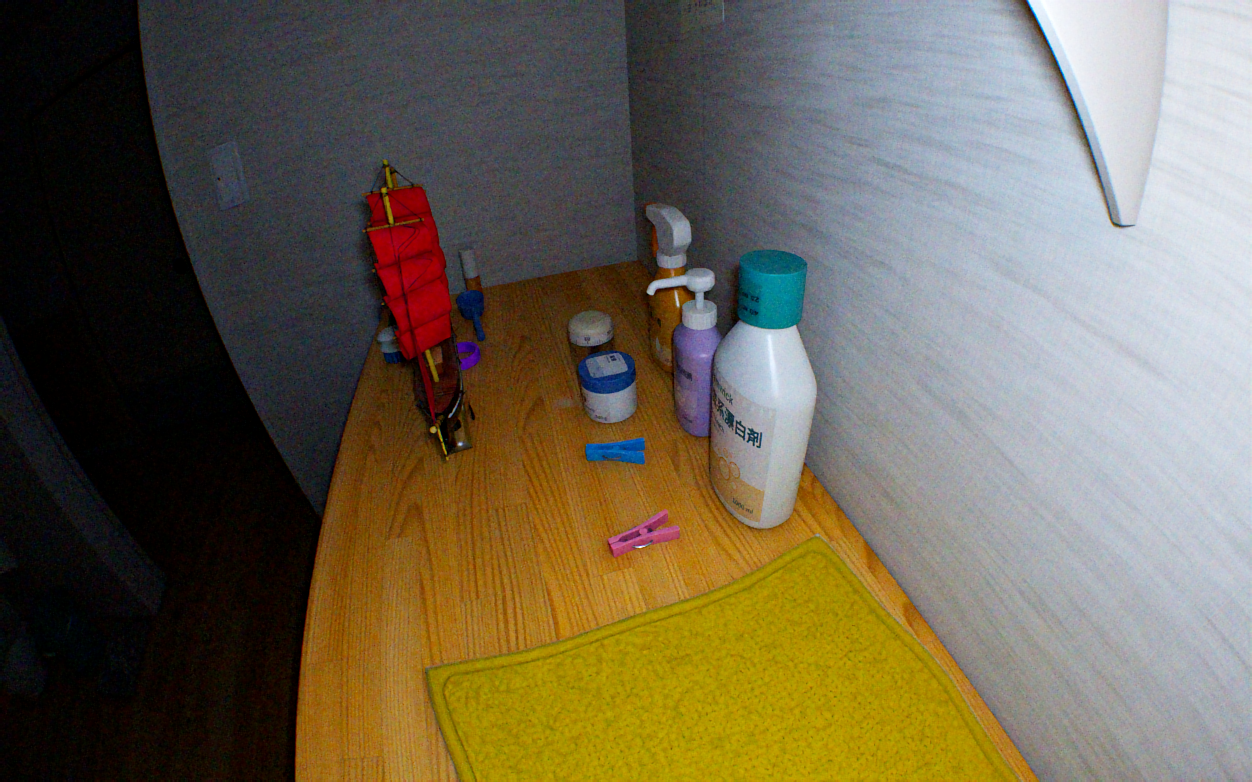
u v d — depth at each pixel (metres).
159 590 1.084
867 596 0.366
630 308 0.811
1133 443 0.172
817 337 0.445
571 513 0.463
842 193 0.360
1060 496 0.220
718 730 0.288
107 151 1.113
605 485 0.492
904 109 0.273
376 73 0.656
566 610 0.376
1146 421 0.164
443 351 0.563
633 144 0.865
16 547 0.652
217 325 0.748
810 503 0.462
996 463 0.266
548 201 0.888
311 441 0.965
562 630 0.361
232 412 1.979
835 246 0.387
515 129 0.796
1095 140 0.118
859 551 0.411
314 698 0.287
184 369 1.764
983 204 0.238
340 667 0.314
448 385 0.495
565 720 0.295
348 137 0.695
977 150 0.230
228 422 1.928
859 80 0.302
